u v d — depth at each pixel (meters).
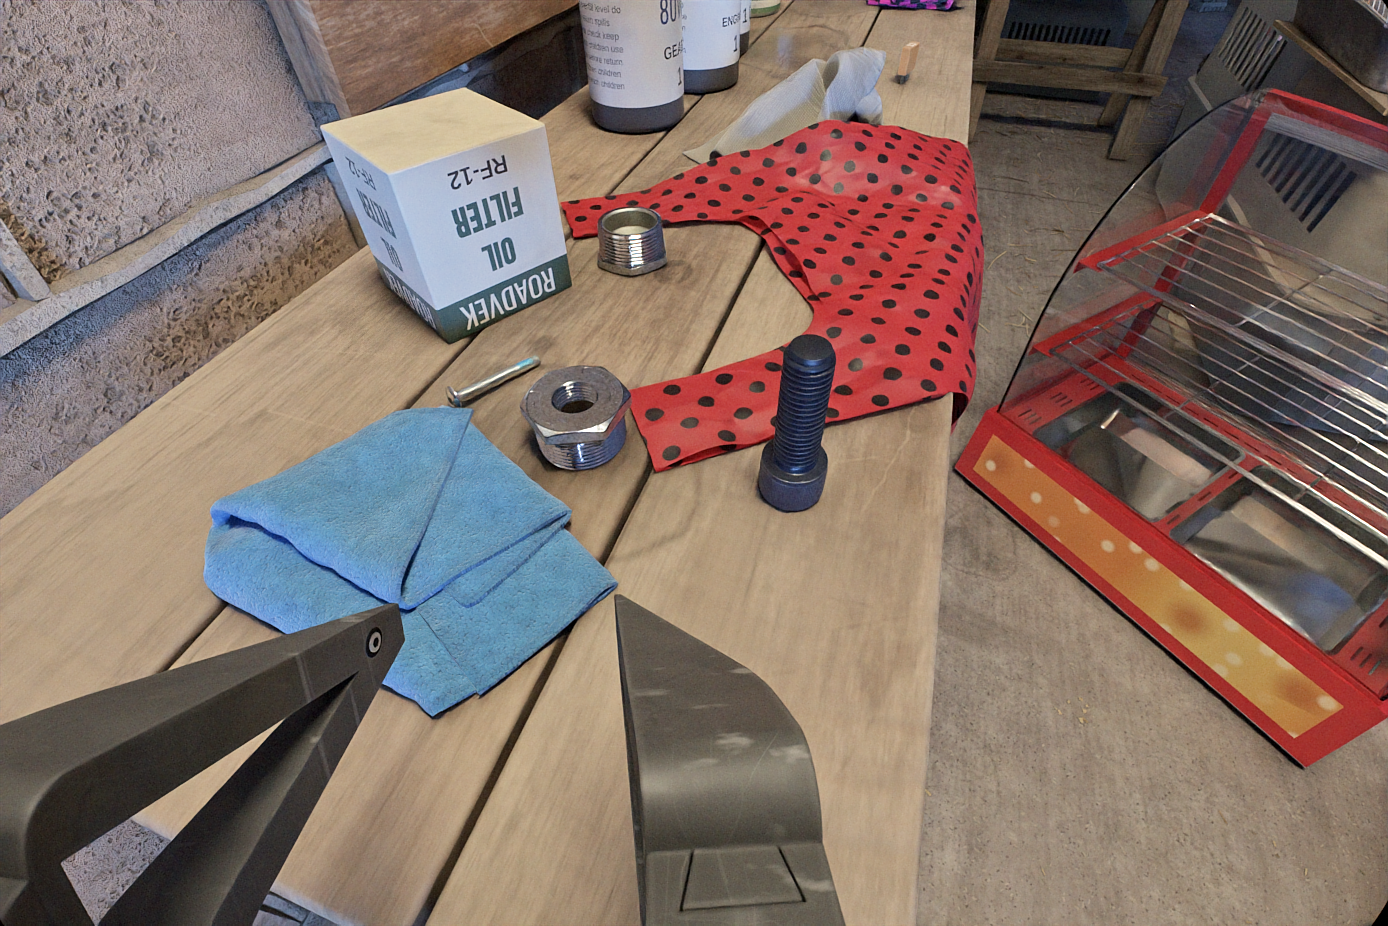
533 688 0.215
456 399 0.300
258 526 0.245
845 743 0.199
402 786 0.192
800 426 0.234
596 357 0.337
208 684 0.090
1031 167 2.511
